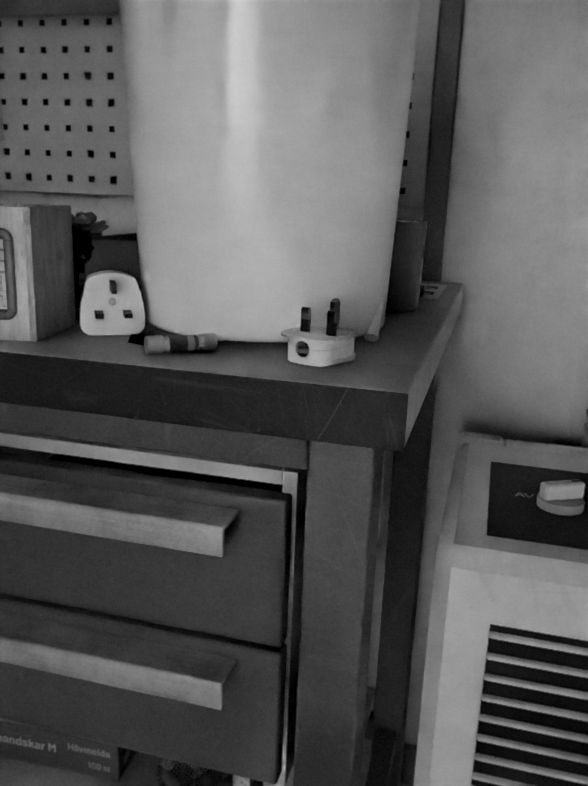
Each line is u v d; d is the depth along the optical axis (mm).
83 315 599
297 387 487
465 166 1071
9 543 635
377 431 480
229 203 547
